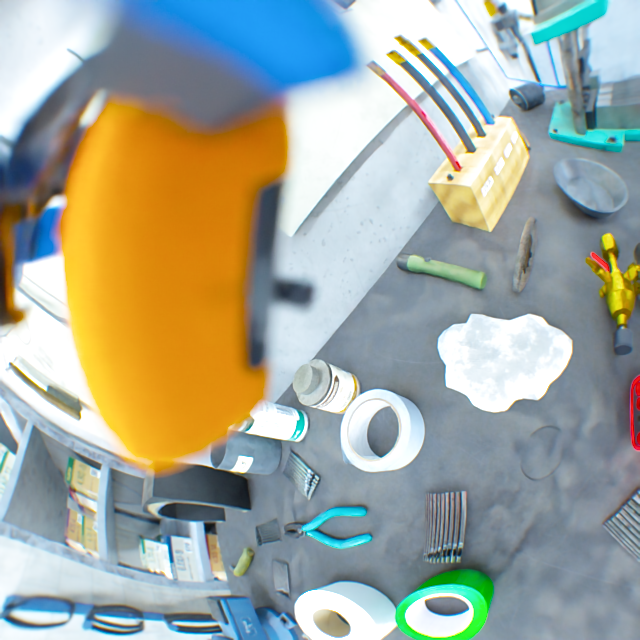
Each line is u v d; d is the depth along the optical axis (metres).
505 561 0.070
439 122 0.315
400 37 0.093
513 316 0.214
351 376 0.371
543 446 0.126
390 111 0.264
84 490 0.374
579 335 0.127
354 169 0.350
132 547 0.614
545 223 0.188
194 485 0.361
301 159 0.288
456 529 0.148
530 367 0.162
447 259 0.330
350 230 0.413
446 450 0.219
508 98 0.237
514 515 0.108
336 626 0.110
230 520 0.468
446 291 0.312
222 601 0.177
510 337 0.190
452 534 0.148
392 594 0.134
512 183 0.233
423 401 0.274
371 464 0.243
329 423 0.387
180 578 0.324
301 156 0.285
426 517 0.187
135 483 0.670
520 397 0.171
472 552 0.115
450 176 0.249
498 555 0.085
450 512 0.168
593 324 0.109
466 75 0.211
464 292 0.286
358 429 0.308
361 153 0.335
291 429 0.394
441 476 0.207
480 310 0.256
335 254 0.432
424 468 0.228
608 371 0.074
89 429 0.413
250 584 0.290
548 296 0.176
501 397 0.182
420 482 0.222
